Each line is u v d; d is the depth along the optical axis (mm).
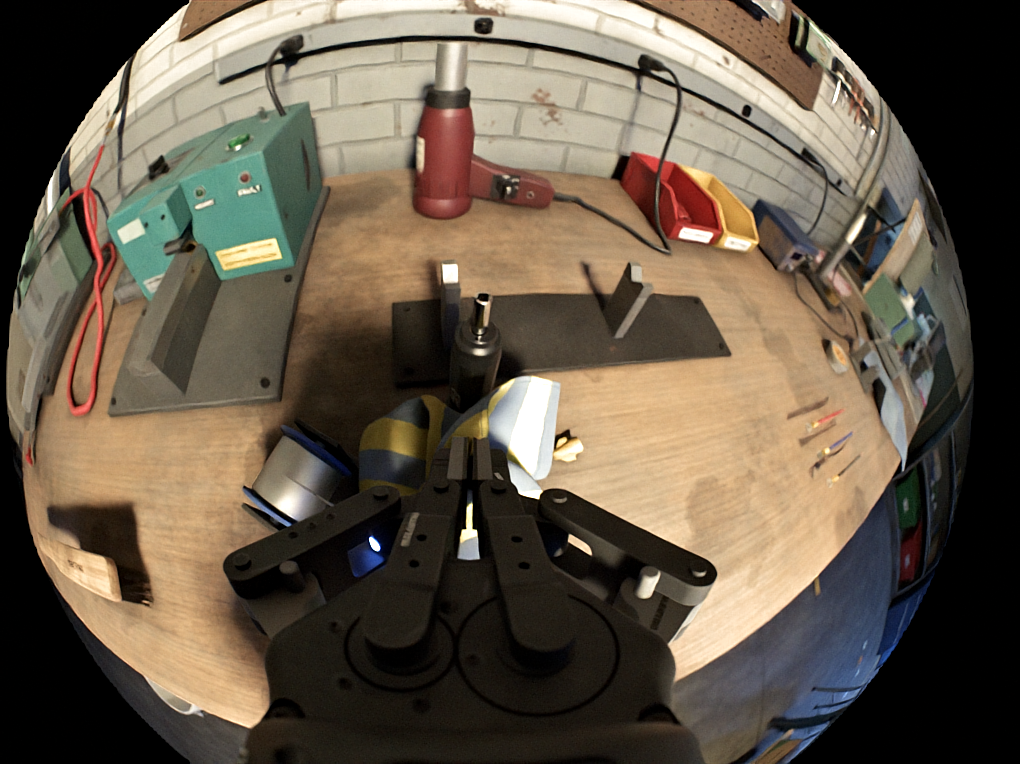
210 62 226
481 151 553
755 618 217
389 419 264
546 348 345
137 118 211
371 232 422
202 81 252
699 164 596
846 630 749
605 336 363
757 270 523
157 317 236
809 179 580
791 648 800
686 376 357
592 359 345
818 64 195
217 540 213
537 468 245
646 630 55
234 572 59
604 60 397
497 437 230
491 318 356
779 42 215
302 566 71
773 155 539
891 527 1082
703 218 512
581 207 513
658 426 320
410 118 470
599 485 284
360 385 307
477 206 476
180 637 151
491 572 74
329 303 353
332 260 388
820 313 509
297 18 237
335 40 289
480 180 429
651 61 347
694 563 68
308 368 309
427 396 264
